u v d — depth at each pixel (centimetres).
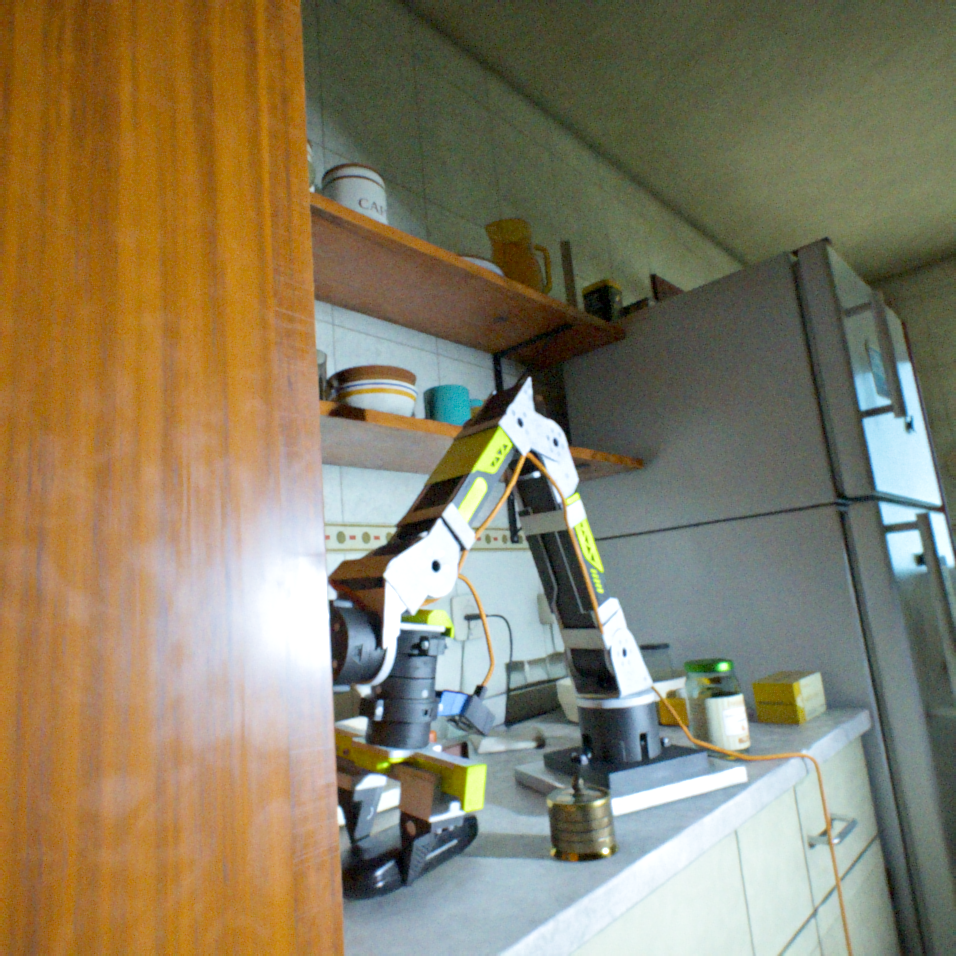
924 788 104.0
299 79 45.2
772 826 79.5
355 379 98.0
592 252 190.7
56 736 28.1
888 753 108.7
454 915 49.3
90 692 29.3
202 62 39.8
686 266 239.8
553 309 127.3
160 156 36.6
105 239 33.6
